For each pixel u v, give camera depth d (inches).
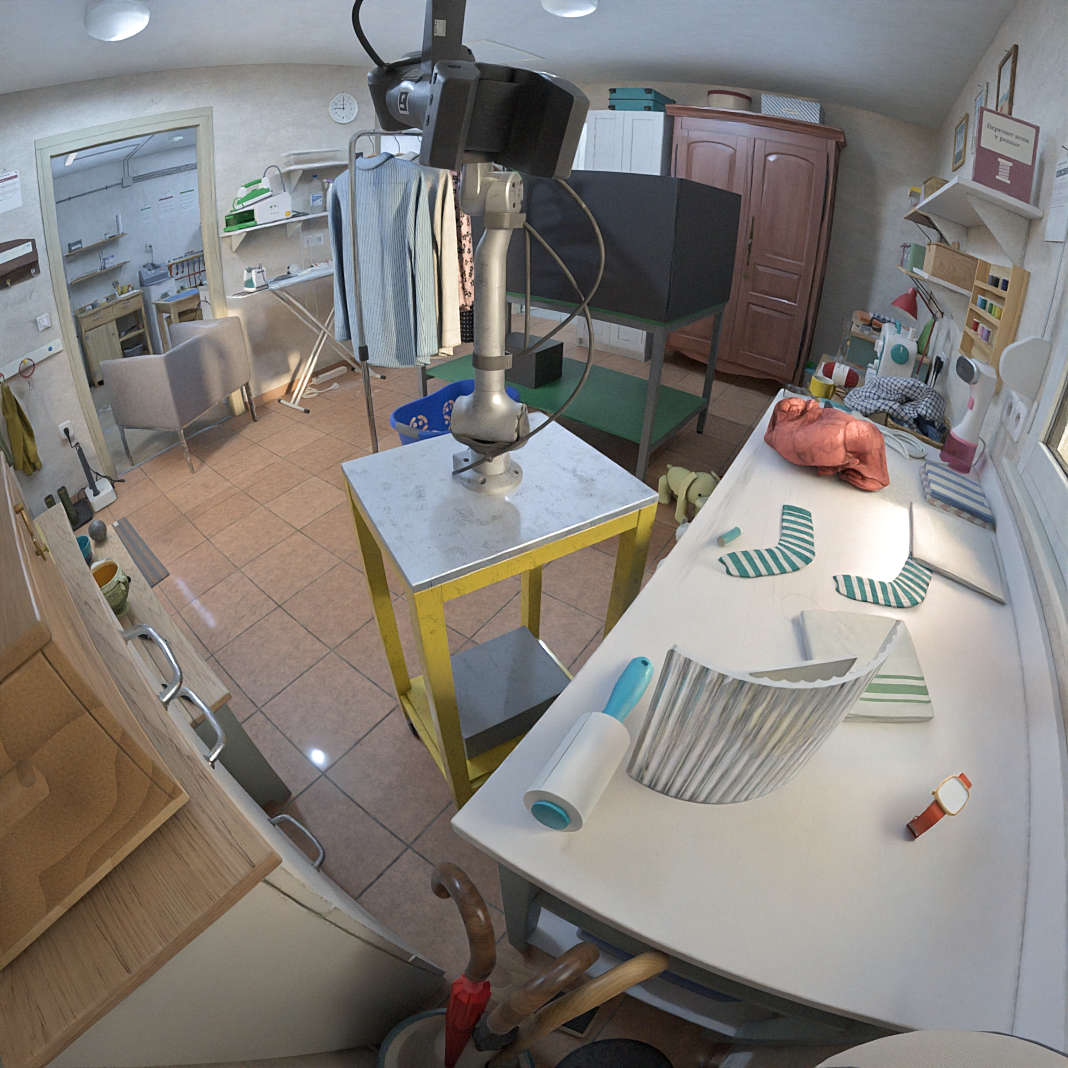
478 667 48.12
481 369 29.19
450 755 36.81
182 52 54.59
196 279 189.15
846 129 98.15
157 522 84.88
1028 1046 3.22
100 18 28.00
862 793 15.74
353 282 65.76
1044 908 8.39
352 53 86.34
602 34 80.59
